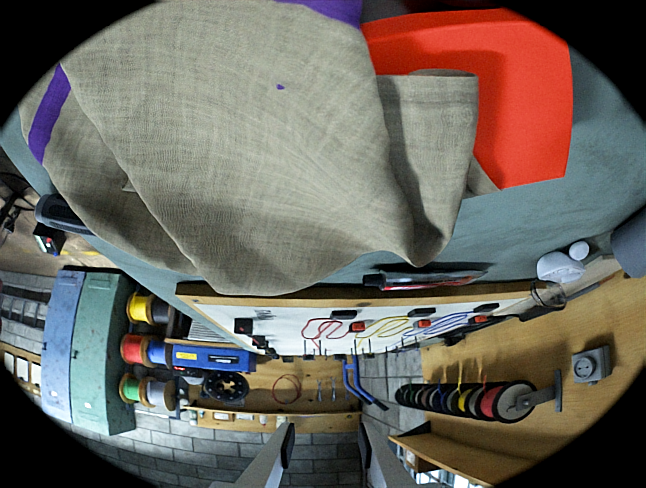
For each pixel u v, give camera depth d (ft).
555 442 1.059
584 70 0.221
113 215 0.438
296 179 0.404
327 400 7.258
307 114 0.228
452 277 0.871
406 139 0.245
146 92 0.269
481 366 2.350
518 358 1.870
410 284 0.855
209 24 0.171
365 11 0.205
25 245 5.968
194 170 0.405
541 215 0.607
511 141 0.271
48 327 5.967
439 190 0.299
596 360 1.028
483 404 1.543
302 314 1.209
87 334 6.138
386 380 5.384
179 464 5.383
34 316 7.250
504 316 1.783
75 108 0.276
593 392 1.010
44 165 0.327
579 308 1.377
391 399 4.915
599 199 0.526
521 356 1.841
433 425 2.914
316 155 0.279
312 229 0.537
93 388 5.254
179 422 6.372
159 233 0.481
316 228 0.536
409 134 0.238
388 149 0.241
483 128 0.258
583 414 0.987
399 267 0.886
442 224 0.377
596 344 1.152
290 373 7.674
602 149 0.370
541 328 1.702
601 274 1.054
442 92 0.187
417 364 4.059
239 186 0.445
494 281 1.075
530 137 0.261
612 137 0.334
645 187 0.451
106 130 0.304
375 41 0.172
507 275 1.015
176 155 0.374
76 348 5.824
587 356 1.108
